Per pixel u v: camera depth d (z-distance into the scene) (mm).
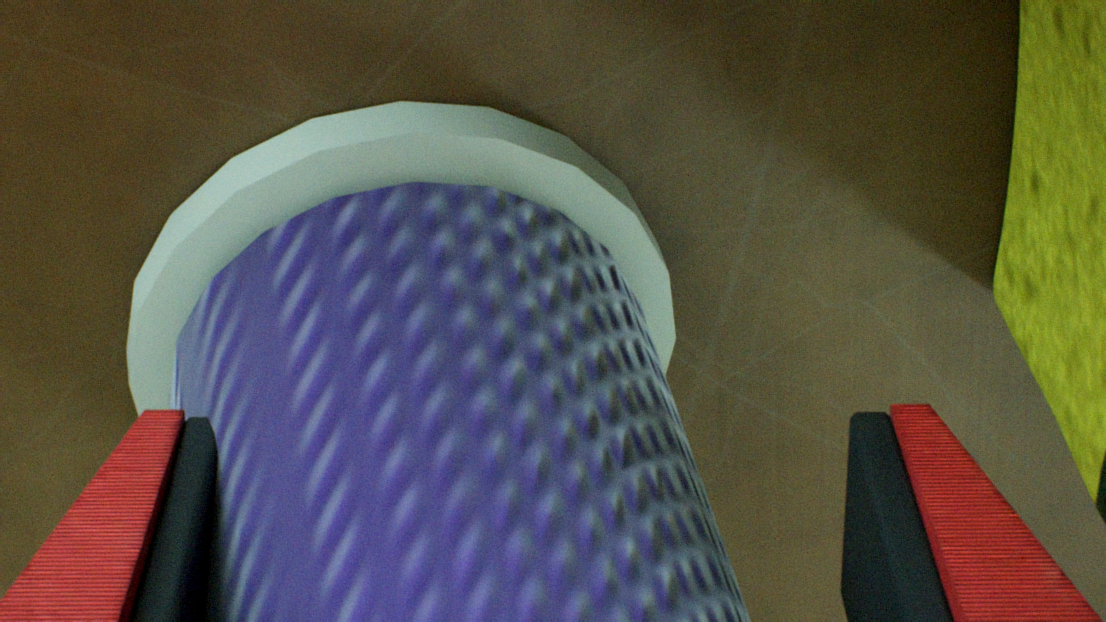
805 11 128
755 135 132
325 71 124
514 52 126
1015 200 135
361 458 109
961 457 114
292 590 105
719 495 148
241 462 114
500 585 101
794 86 130
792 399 144
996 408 148
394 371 112
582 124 129
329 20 123
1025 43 129
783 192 135
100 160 125
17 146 124
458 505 105
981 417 148
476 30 125
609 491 108
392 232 121
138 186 127
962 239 139
